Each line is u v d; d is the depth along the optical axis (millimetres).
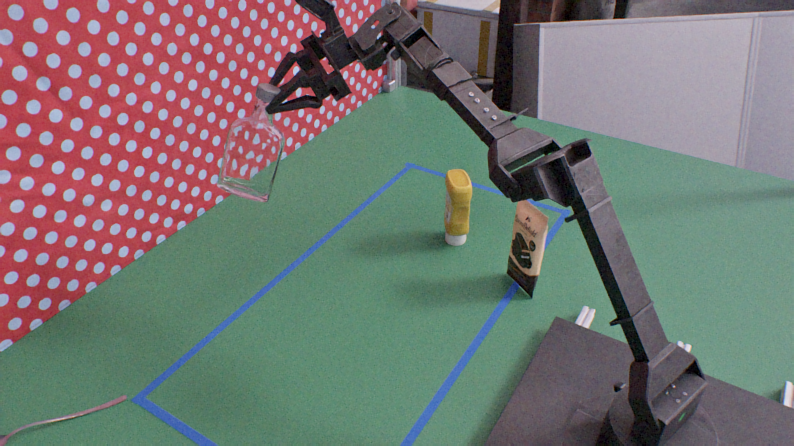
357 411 884
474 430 854
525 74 2257
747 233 1195
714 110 2169
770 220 1227
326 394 909
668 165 1404
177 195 1217
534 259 1012
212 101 1220
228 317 1043
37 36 890
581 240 1190
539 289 1081
